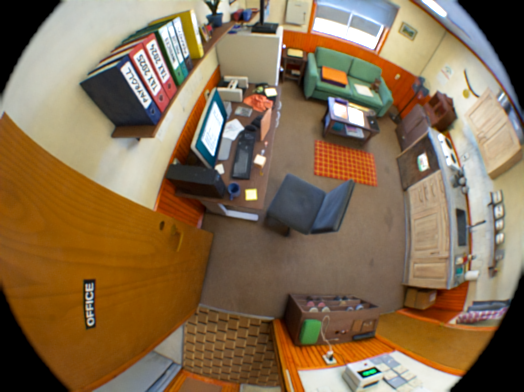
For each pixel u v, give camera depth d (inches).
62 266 8.67
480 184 31.35
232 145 54.72
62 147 11.81
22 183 3.83
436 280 39.83
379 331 41.13
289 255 71.07
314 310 48.57
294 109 97.78
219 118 46.51
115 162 23.94
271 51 50.75
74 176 11.03
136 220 23.68
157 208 40.64
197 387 38.37
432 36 32.30
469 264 30.63
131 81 13.68
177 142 45.10
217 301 64.09
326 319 41.87
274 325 54.95
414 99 81.79
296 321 45.66
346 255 70.48
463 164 41.34
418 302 49.38
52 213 8.11
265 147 54.48
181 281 43.93
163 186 41.45
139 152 30.38
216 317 61.48
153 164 36.30
